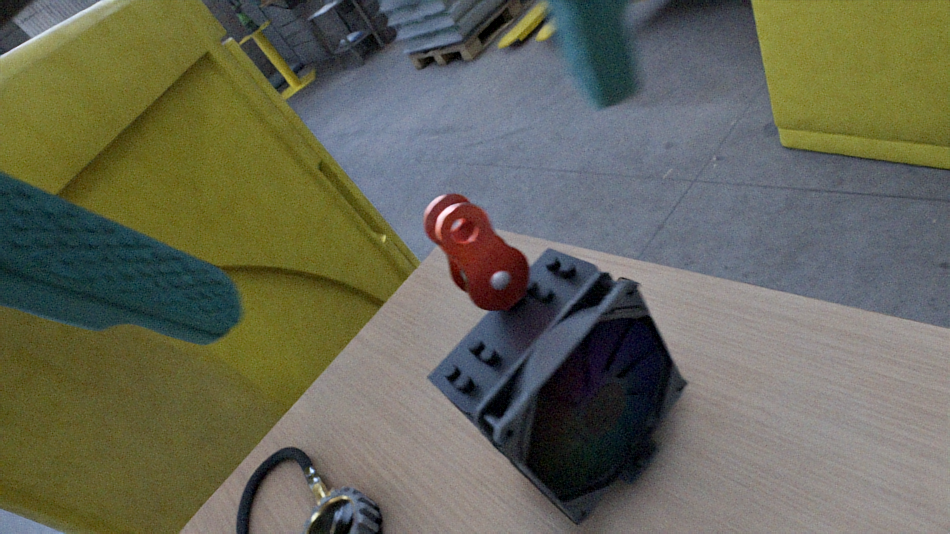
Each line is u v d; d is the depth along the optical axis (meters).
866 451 0.321
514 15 4.162
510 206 2.344
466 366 0.326
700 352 0.421
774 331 0.403
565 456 0.323
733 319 0.427
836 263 1.374
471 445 0.471
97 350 0.756
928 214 1.340
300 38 7.258
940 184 1.381
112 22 0.739
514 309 0.340
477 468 0.451
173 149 0.775
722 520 0.334
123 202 0.669
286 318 0.884
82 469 0.989
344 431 0.568
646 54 2.686
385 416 0.552
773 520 0.321
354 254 1.112
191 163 0.796
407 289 0.696
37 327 0.723
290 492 0.545
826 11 1.337
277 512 0.535
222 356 0.741
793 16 1.410
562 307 0.320
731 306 0.436
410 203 2.869
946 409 0.316
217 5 7.713
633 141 2.213
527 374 0.297
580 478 0.339
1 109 0.561
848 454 0.325
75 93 0.647
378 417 0.556
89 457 0.959
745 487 0.340
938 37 1.194
